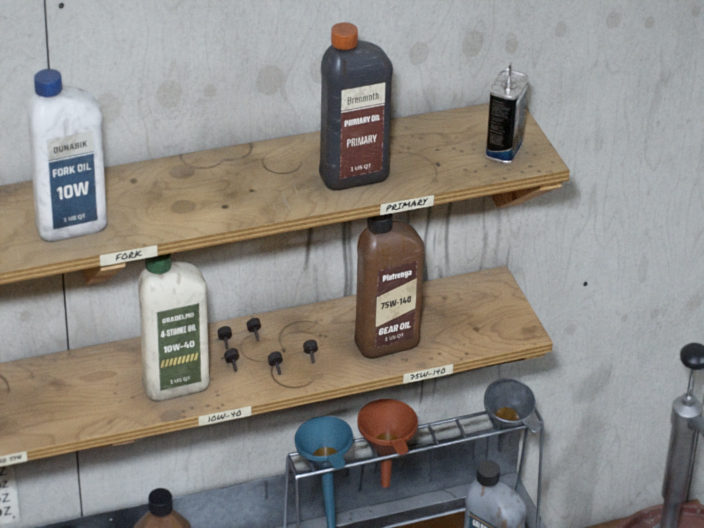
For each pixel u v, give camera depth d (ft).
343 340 9.695
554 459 11.205
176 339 9.091
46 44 9.385
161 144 9.121
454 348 9.674
